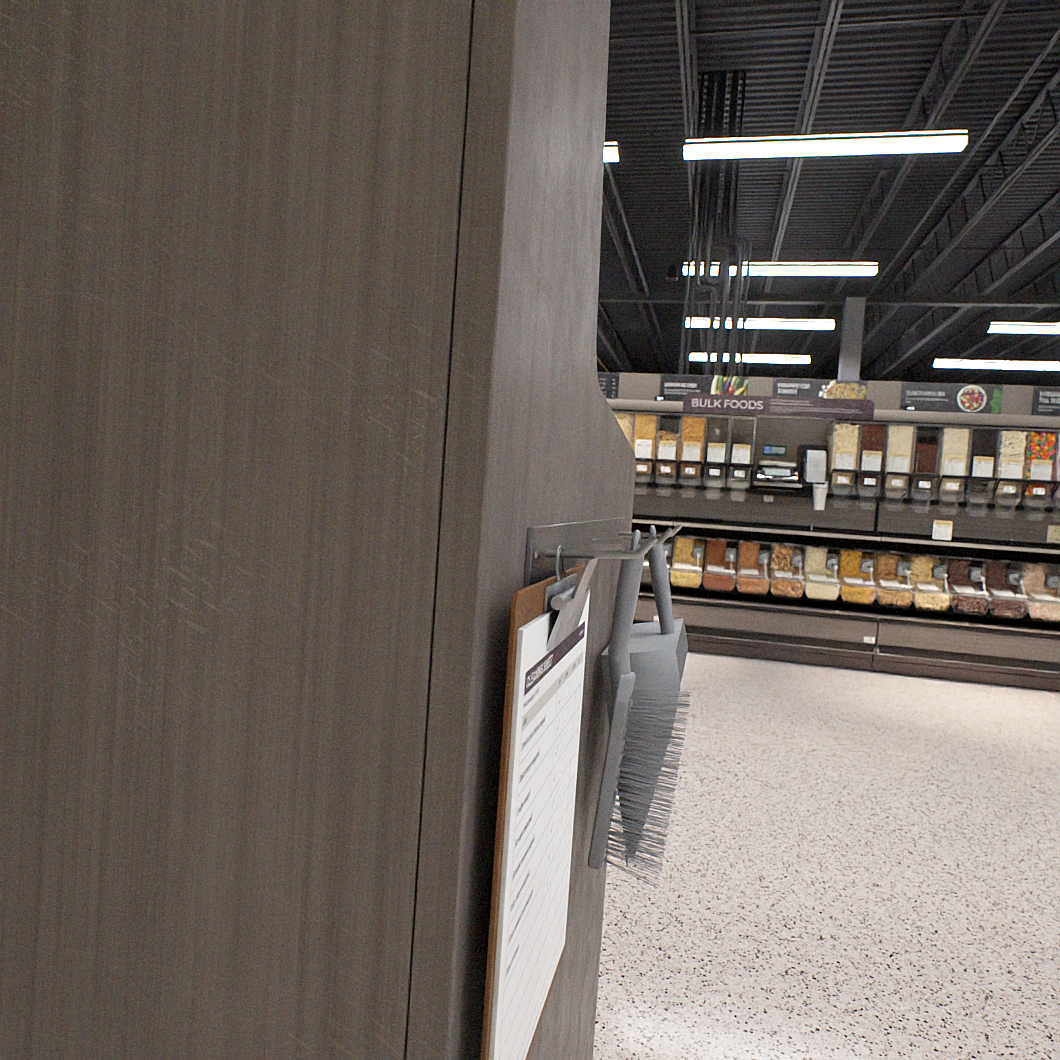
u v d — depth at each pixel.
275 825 0.397
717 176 8.947
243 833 0.401
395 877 0.383
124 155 0.410
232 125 0.396
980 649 4.416
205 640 0.404
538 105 0.411
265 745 0.398
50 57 0.420
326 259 0.385
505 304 0.378
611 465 0.804
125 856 0.417
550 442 0.503
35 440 0.426
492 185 0.366
